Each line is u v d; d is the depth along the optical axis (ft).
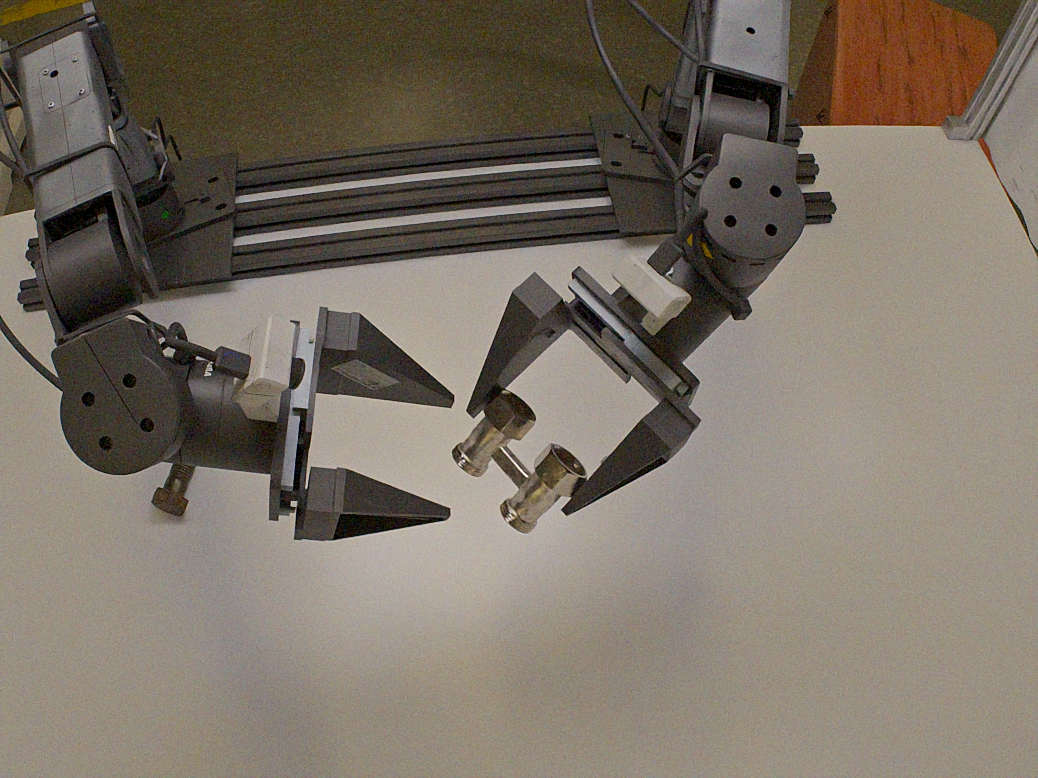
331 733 2.491
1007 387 3.104
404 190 3.327
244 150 6.773
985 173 3.632
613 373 3.083
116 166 1.587
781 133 1.741
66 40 1.716
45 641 2.563
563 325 1.864
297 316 3.159
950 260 3.378
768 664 2.618
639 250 3.332
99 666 2.540
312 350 1.587
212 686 2.538
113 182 1.547
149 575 2.693
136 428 1.266
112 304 1.514
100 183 1.541
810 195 3.371
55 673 2.515
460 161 3.465
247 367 1.365
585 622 2.676
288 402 1.533
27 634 2.568
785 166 1.486
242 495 2.836
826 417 3.024
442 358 3.093
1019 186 3.490
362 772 2.439
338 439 2.940
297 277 3.238
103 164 1.570
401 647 2.624
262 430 1.533
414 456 2.920
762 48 1.814
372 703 2.540
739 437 2.981
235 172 3.325
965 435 3.003
